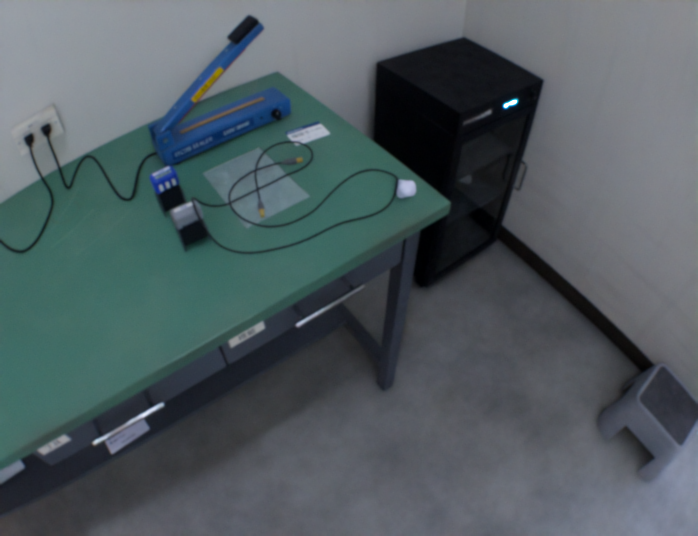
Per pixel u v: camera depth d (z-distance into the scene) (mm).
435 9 1412
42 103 875
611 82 1162
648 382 1287
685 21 814
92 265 804
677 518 1139
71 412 623
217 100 1138
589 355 1607
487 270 1867
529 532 1223
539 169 1597
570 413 1470
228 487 1347
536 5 1234
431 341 1670
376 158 974
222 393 1350
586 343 1640
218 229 853
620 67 1105
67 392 644
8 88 785
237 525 1270
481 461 1388
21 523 1165
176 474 1366
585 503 1259
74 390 647
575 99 1313
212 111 1016
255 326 830
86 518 1234
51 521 1201
